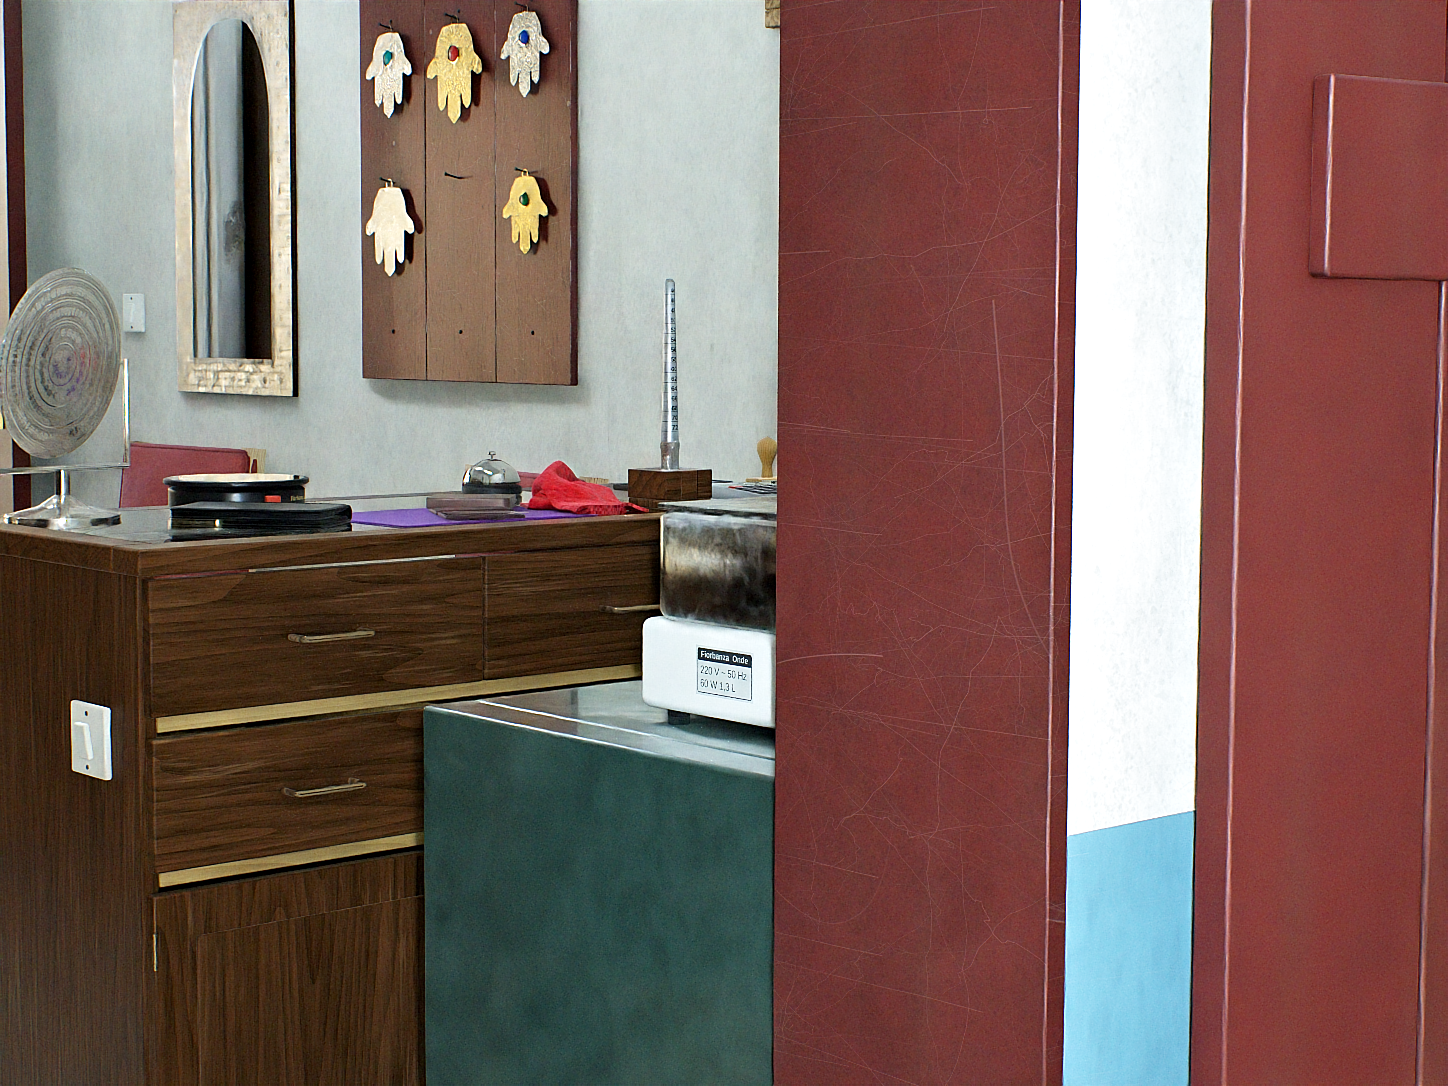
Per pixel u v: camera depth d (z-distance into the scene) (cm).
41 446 301.8
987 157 126.1
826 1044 138.7
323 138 461.1
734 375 379.0
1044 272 123.7
